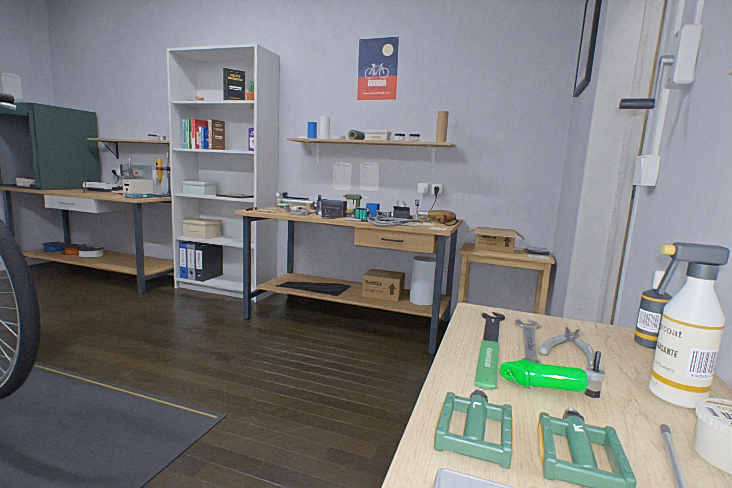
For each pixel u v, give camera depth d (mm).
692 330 488
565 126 2611
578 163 2087
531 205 2748
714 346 486
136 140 3493
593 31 1973
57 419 1671
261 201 3145
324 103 3111
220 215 3563
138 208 3139
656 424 467
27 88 3775
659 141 958
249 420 1737
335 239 3256
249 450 1555
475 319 777
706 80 756
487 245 2614
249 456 1523
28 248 3927
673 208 840
